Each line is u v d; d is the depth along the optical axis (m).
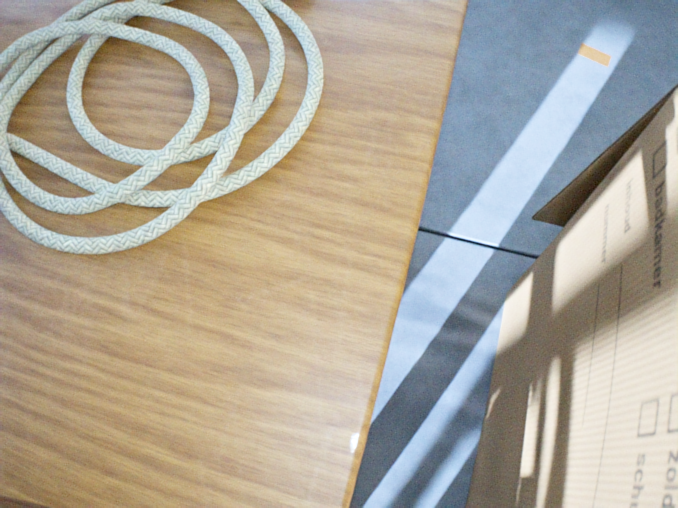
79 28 0.355
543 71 1.289
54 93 0.357
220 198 0.323
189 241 0.313
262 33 0.372
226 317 0.296
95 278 0.305
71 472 0.265
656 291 0.438
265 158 0.321
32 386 0.282
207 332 0.293
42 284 0.304
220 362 0.287
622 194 0.565
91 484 0.262
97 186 0.317
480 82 1.276
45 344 0.291
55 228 0.318
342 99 0.349
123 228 0.317
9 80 0.351
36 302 0.300
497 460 0.807
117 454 0.268
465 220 1.140
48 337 0.292
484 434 0.940
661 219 0.457
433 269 1.101
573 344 0.615
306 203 0.321
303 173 0.328
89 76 0.362
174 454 0.269
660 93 1.267
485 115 1.240
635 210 0.520
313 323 0.294
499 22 1.351
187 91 0.354
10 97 0.341
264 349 0.289
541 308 0.789
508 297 1.042
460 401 1.002
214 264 0.307
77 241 0.303
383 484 0.949
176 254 0.310
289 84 0.354
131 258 0.309
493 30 1.340
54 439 0.271
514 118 1.236
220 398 0.279
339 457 0.268
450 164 1.191
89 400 0.279
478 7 1.372
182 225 0.317
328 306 0.297
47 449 0.269
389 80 0.354
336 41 0.368
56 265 0.309
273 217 0.318
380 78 0.355
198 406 0.278
